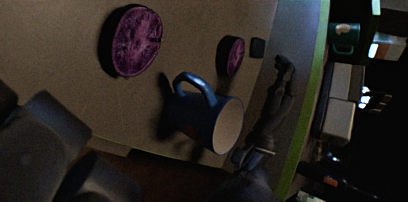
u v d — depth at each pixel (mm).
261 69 639
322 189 6868
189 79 280
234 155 284
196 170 1879
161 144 347
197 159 434
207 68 418
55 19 220
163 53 331
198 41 390
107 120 271
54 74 222
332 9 651
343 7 613
